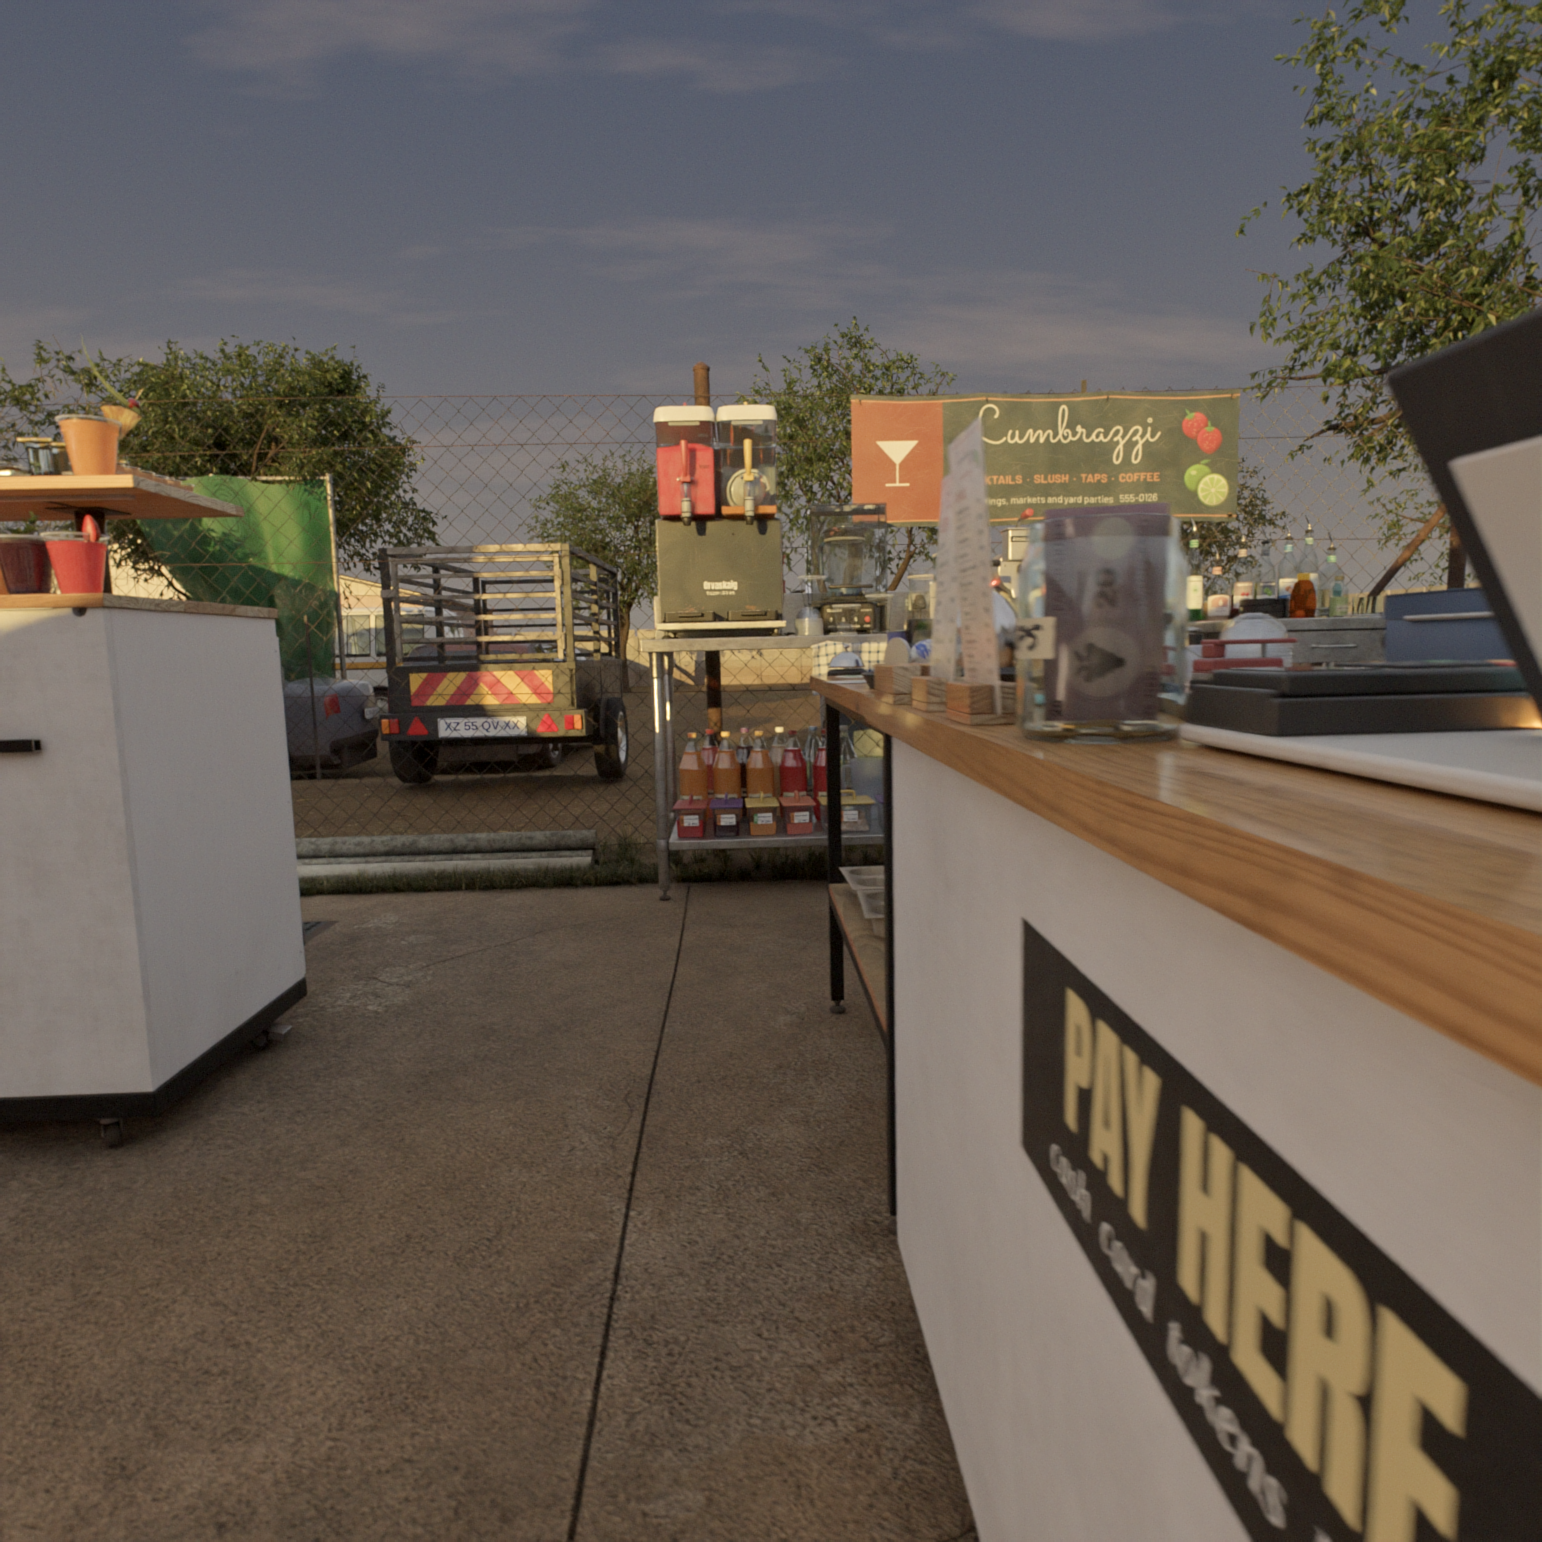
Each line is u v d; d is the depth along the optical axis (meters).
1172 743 0.578
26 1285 1.345
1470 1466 0.262
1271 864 0.295
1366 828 0.310
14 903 1.643
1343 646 3.332
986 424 3.846
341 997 2.461
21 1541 0.951
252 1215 1.502
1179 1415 0.441
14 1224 1.493
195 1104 1.883
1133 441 3.872
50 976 1.659
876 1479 0.998
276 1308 1.285
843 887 2.197
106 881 1.644
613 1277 1.334
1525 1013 0.201
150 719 1.714
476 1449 1.048
